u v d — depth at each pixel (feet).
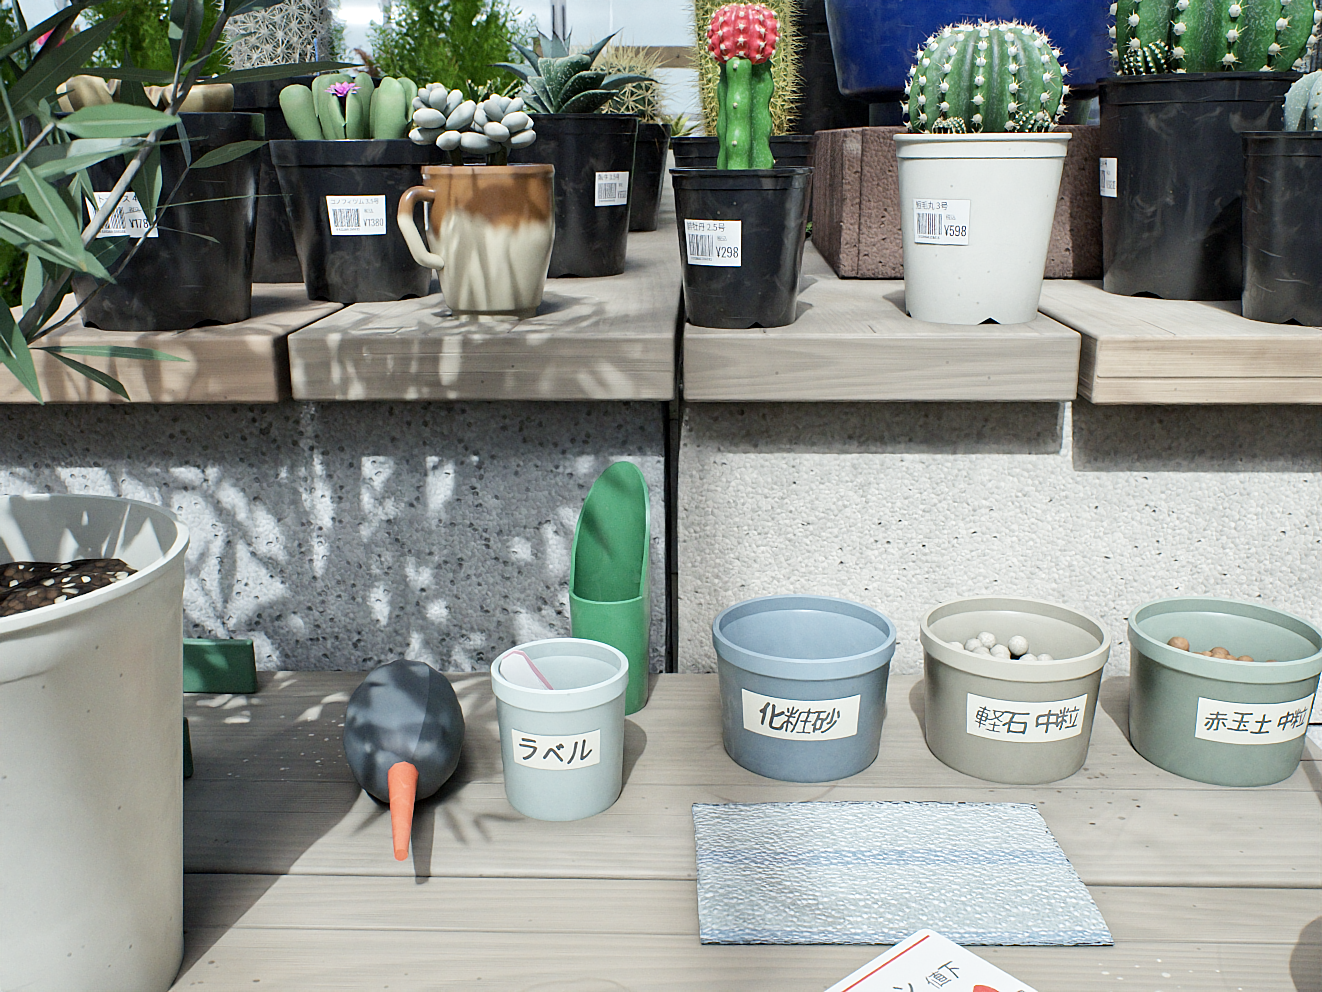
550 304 2.447
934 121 2.107
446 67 8.715
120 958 1.346
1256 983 1.438
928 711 1.964
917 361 2.061
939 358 2.058
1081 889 1.595
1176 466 2.195
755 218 2.042
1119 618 2.275
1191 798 1.839
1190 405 2.168
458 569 2.308
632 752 1.992
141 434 2.260
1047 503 2.220
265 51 2.786
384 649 2.357
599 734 1.766
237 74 1.345
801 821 1.764
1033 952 1.496
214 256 2.150
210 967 1.481
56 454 2.277
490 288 2.185
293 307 2.435
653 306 2.405
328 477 2.269
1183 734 1.876
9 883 1.225
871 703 1.886
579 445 2.236
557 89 2.873
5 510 1.541
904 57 2.921
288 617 2.347
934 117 2.104
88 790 1.257
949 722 1.907
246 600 2.340
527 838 1.749
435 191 2.153
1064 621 2.022
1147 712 1.925
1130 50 2.396
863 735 1.896
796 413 2.191
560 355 2.088
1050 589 2.264
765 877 1.632
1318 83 2.036
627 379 2.095
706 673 2.329
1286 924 1.545
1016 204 2.068
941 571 2.261
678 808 1.824
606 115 2.792
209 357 2.092
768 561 2.266
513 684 1.746
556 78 2.877
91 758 1.251
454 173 2.118
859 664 1.835
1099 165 2.714
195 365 2.096
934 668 1.915
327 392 2.119
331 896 1.619
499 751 1.999
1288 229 2.057
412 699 1.815
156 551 1.491
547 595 2.316
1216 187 2.338
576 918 1.568
